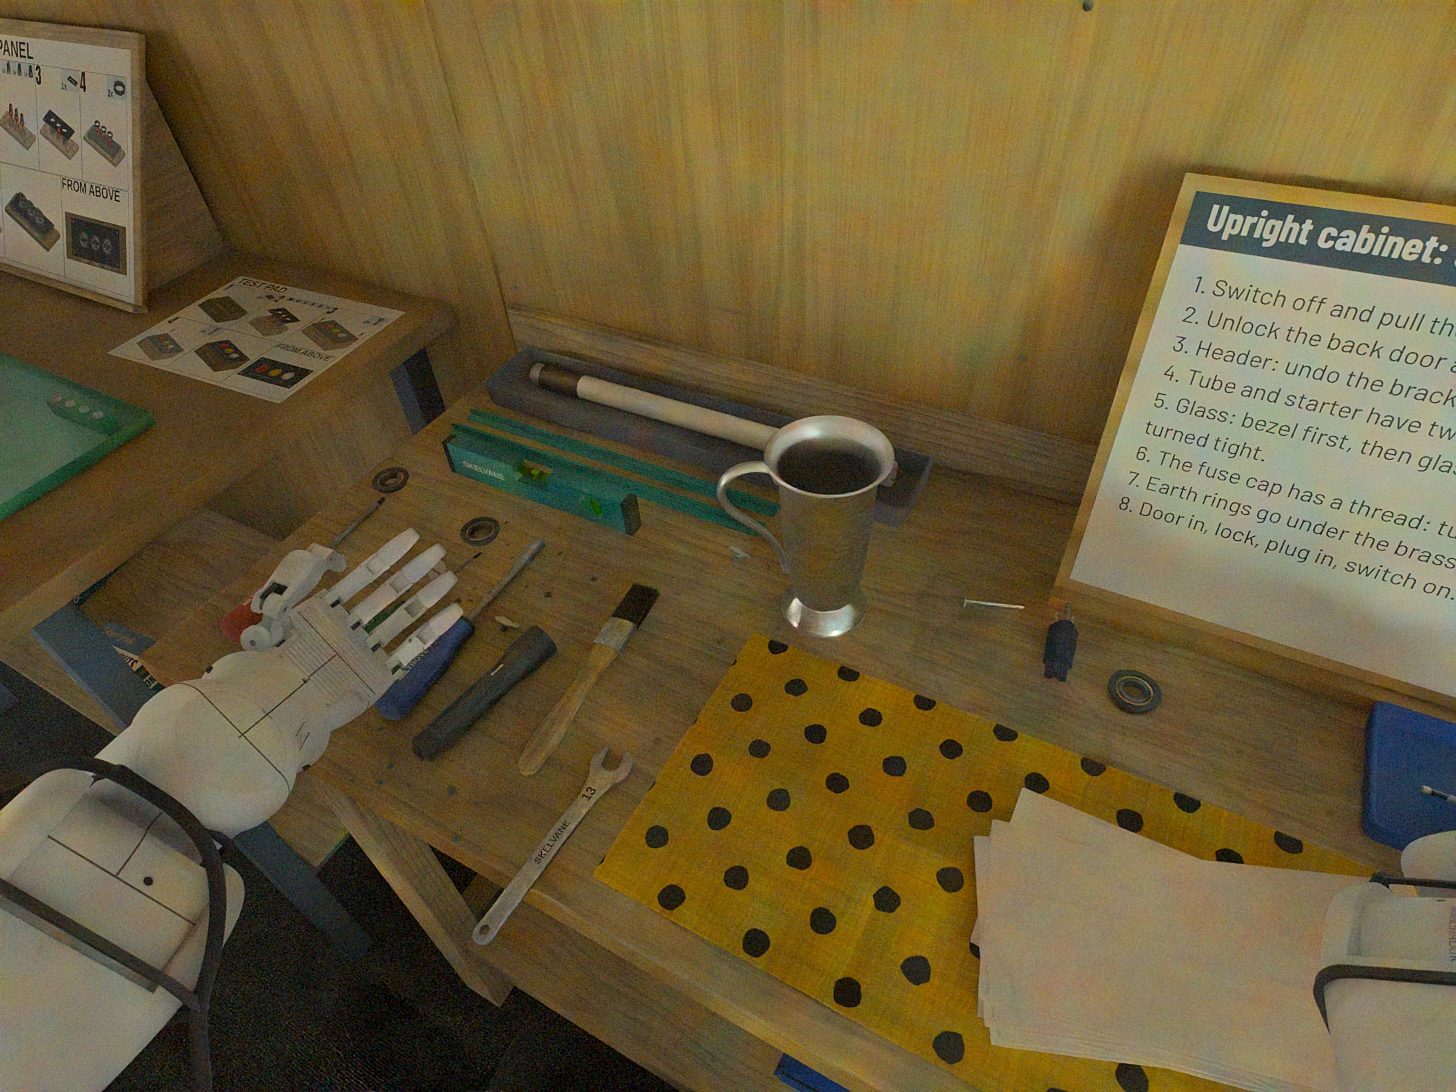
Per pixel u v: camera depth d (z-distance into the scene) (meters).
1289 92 0.544
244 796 0.389
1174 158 0.598
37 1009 0.299
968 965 0.519
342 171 1.036
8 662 1.518
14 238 1.211
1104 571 0.692
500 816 0.612
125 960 0.322
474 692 0.663
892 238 0.742
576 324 0.986
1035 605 0.721
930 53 0.633
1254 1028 0.477
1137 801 0.587
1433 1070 0.302
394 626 0.598
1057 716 0.642
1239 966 0.501
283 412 0.931
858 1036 0.496
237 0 0.941
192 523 1.763
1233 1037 0.475
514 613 0.752
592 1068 1.256
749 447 0.892
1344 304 0.556
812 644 0.706
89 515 0.825
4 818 0.320
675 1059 1.055
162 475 0.863
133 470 0.873
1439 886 0.387
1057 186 0.648
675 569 0.778
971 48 0.617
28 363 1.014
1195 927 0.519
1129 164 0.615
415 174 0.978
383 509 0.865
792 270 0.813
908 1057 0.487
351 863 1.512
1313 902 0.525
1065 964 0.508
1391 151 0.537
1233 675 0.657
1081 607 0.703
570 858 0.586
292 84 0.983
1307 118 0.547
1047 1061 0.479
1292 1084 0.458
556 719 0.655
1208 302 0.592
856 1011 0.504
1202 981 0.496
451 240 1.019
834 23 0.652
